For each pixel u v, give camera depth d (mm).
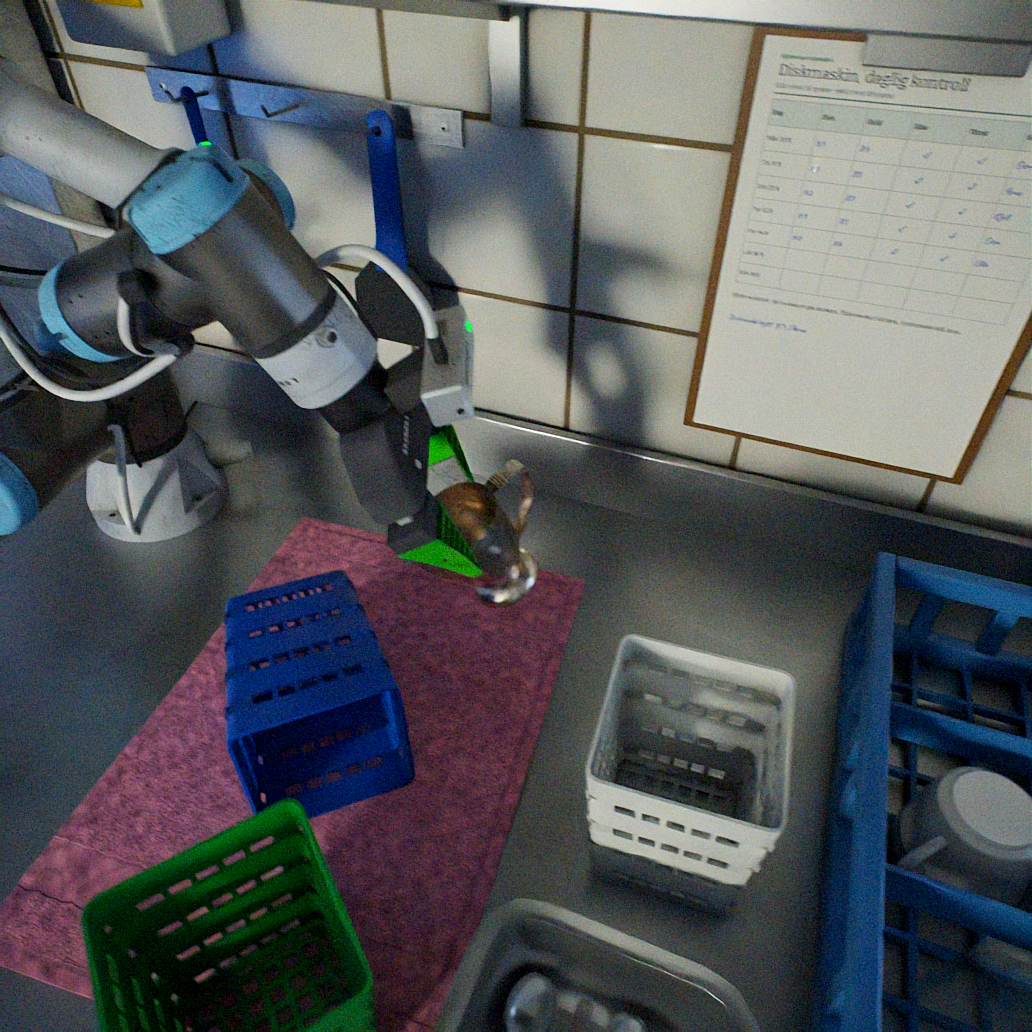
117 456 699
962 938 527
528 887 547
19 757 619
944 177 537
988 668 662
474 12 525
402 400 511
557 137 626
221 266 424
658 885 545
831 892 519
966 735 549
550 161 640
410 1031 483
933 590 632
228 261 423
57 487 641
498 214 684
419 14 607
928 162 535
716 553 778
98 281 457
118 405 684
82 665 681
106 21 622
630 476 789
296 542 782
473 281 735
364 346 486
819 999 478
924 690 648
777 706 529
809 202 576
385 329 759
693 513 789
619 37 568
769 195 582
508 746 620
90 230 574
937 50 494
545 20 578
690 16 281
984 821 504
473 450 845
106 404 673
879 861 461
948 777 530
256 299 438
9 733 634
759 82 542
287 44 660
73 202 805
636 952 458
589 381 757
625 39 567
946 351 605
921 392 630
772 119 552
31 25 727
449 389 467
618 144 613
